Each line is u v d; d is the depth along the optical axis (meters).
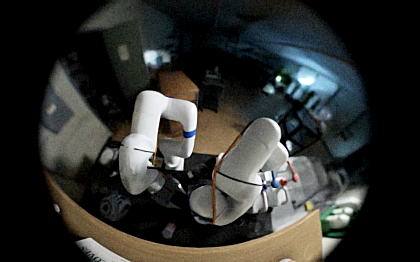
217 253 0.096
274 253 0.085
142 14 0.935
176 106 0.266
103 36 0.519
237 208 0.152
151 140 0.215
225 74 5.148
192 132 0.322
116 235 0.076
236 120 2.379
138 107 0.182
